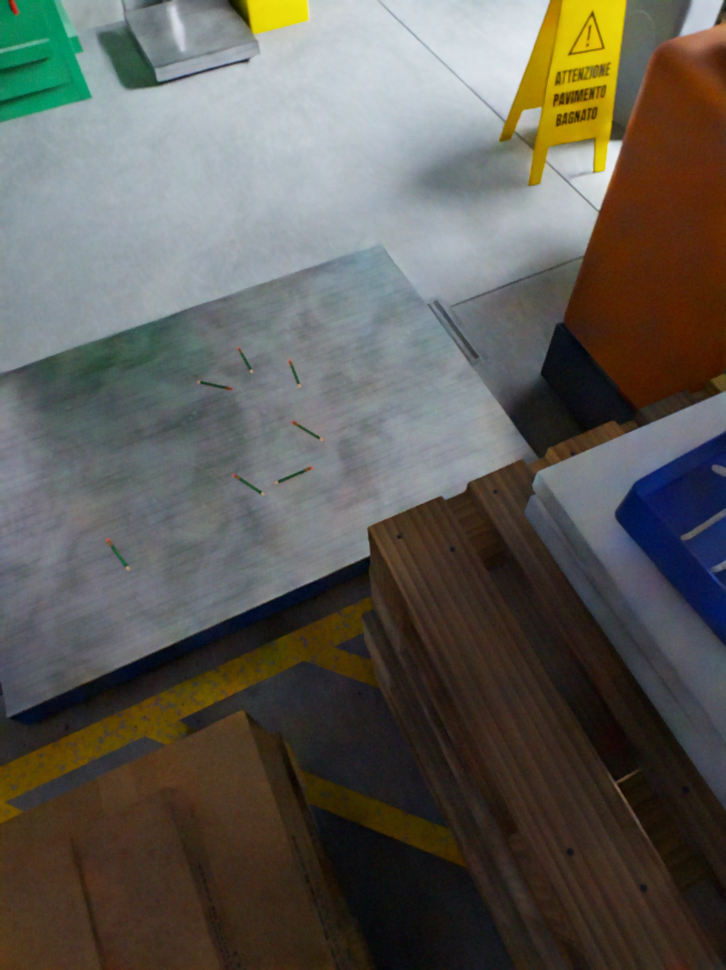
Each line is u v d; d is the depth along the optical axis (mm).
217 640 1401
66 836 823
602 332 1389
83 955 682
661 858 576
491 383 1744
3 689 1232
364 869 1173
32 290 1987
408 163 2262
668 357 1231
